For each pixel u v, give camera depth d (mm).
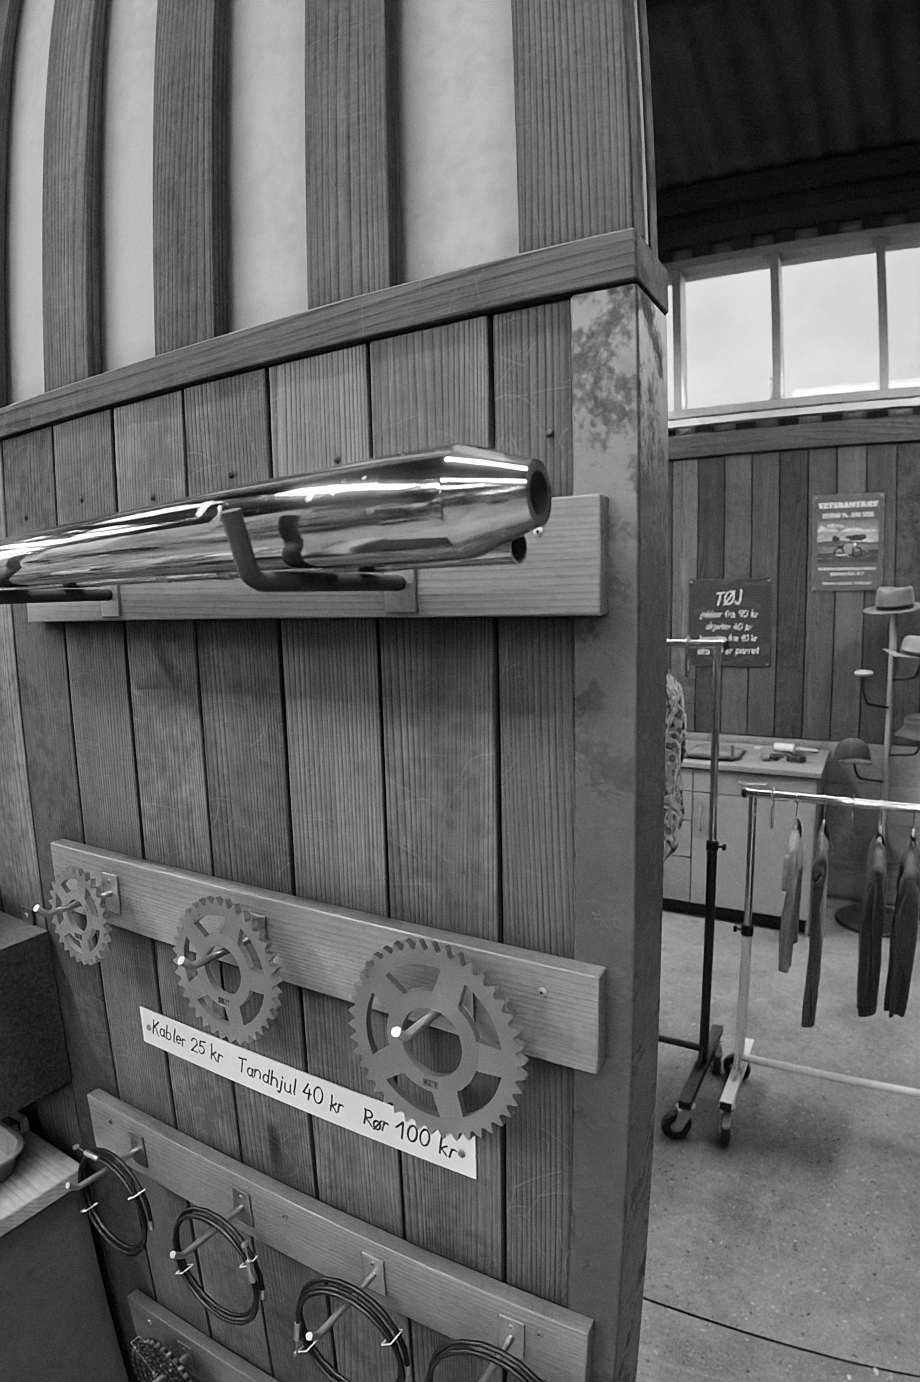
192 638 830
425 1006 640
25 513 961
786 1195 2082
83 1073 1076
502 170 621
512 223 623
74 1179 1067
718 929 3904
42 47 909
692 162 3948
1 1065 995
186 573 589
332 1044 805
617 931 619
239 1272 961
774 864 3793
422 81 644
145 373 806
